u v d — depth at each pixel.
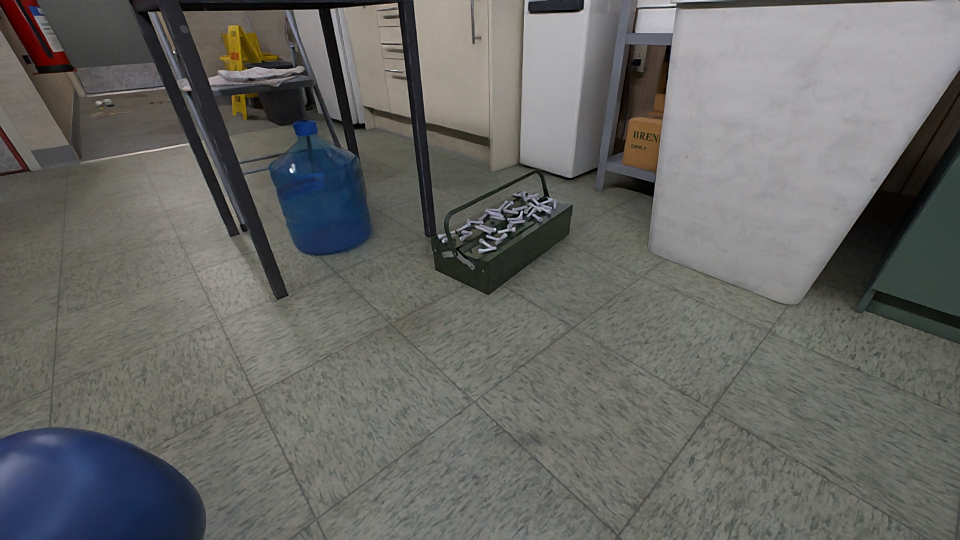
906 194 1.217
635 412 0.699
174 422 0.709
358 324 0.924
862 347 0.816
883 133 0.684
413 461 0.633
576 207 1.449
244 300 1.018
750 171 0.865
